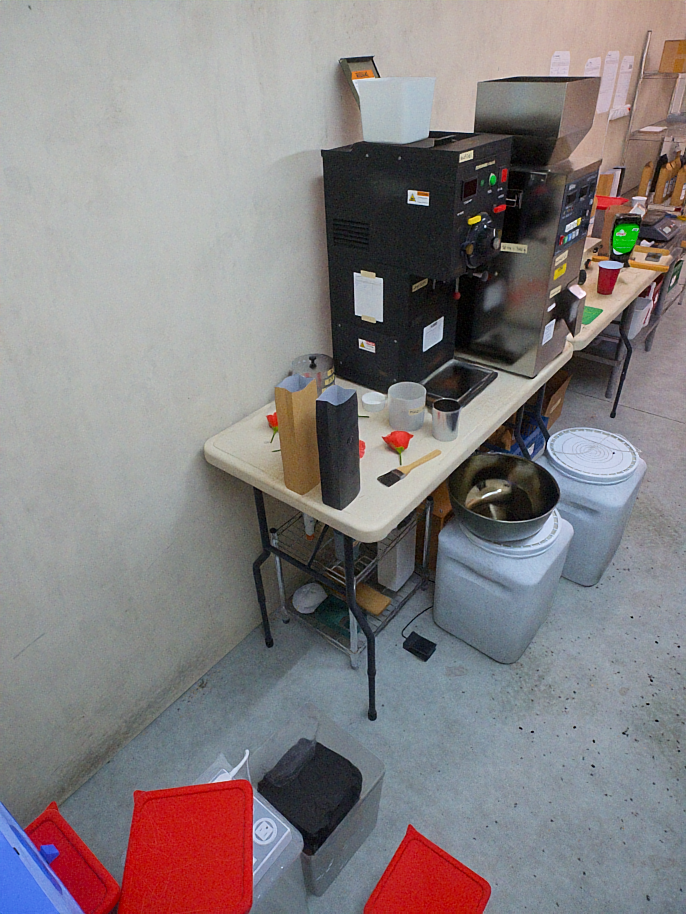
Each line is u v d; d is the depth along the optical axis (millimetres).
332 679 2041
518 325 1782
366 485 1451
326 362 1754
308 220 1700
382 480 1453
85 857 995
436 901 1311
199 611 1923
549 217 1573
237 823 1067
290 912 1494
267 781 1503
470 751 1816
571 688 1975
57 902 563
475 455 1968
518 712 1913
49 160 1104
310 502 1409
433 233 1440
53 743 1617
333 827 1433
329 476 1342
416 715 1920
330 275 1715
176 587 1796
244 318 1636
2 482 1249
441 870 1360
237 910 954
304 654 2129
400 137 1380
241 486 1874
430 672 2048
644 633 2141
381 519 1347
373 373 1793
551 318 1783
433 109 1983
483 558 1870
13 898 479
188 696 2009
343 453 1293
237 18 1305
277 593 2259
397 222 1489
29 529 1337
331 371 1741
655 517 2643
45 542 1382
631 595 2287
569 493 2154
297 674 2063
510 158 1507
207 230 1439
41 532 1364
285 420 1328
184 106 1279
